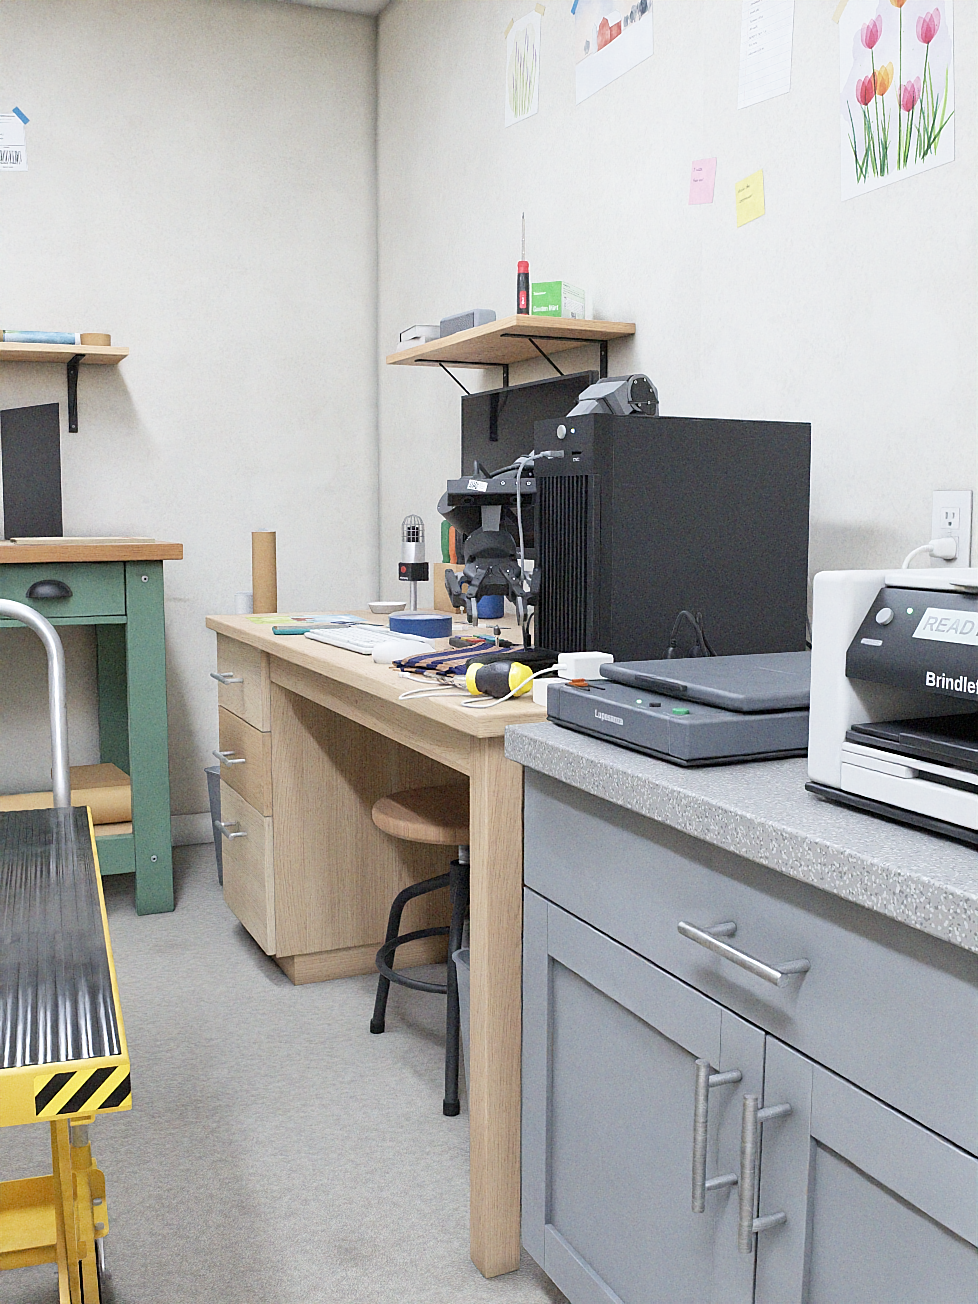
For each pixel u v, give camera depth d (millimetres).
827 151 1870
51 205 3289
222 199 3477
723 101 2101
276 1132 1939
